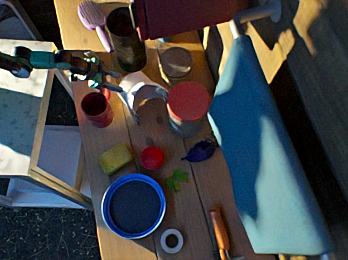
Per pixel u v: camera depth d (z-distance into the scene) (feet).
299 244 1.566
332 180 1.735
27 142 3.303
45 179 3.672
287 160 1.542
